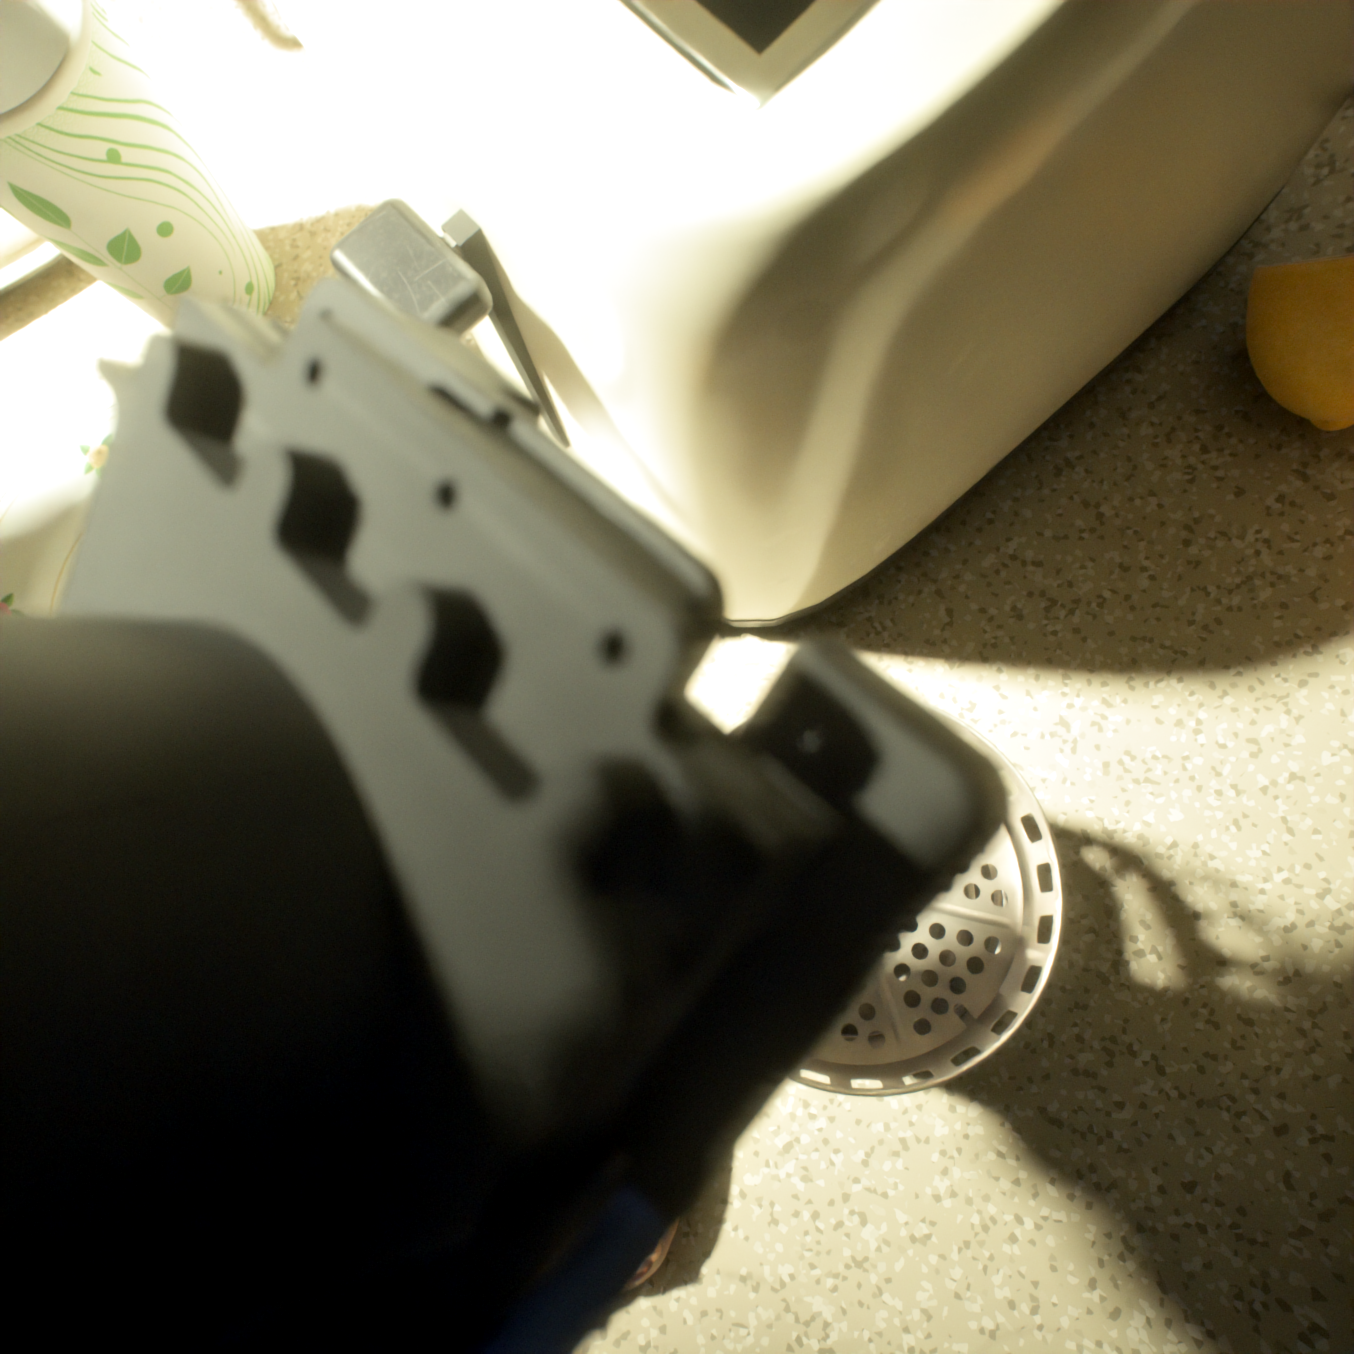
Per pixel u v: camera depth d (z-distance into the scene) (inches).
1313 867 11.57
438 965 2.55
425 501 2.87
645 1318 11.57
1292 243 13.44
